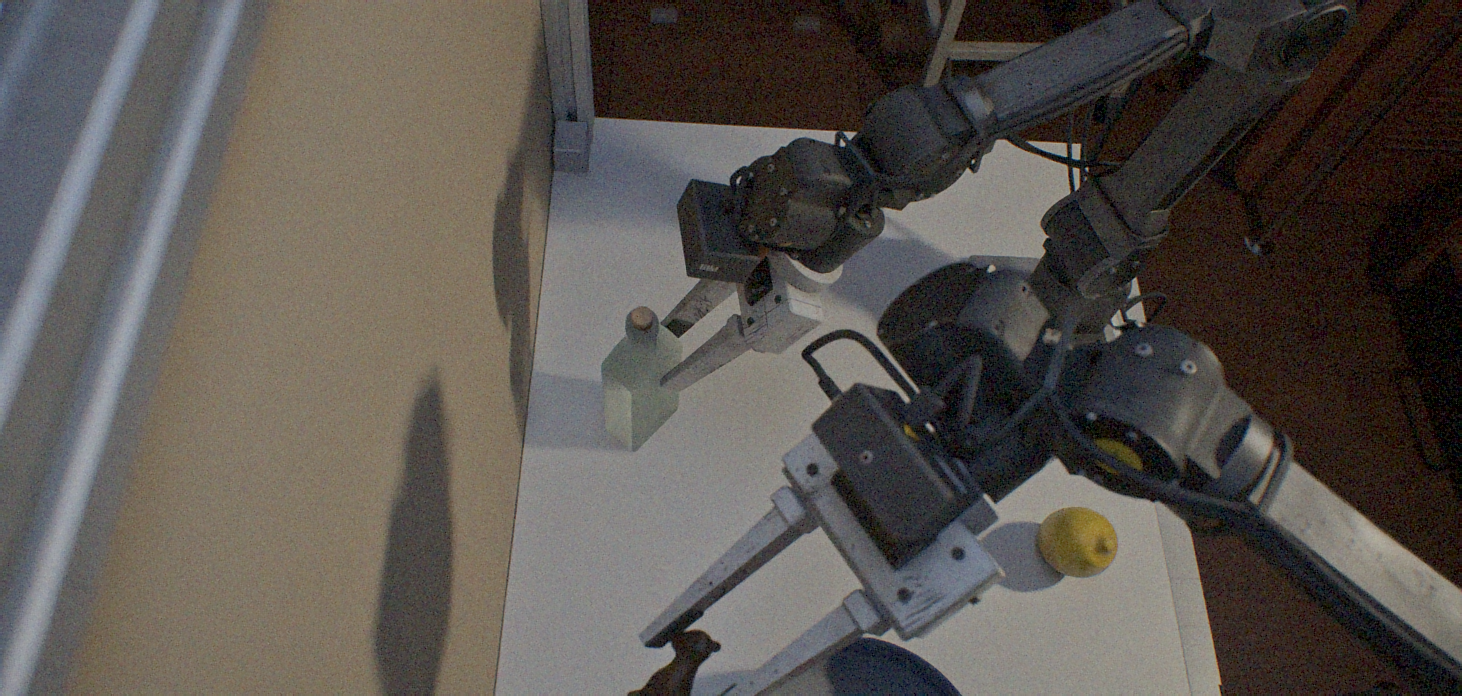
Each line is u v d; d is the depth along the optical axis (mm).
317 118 372
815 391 998
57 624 153
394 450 498
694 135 1138
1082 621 908
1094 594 921
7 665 144
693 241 720
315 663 395
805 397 994
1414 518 1889
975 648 891
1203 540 1841
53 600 152
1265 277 2126
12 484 141
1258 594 1800
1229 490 429
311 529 384
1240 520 425
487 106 707
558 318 1017
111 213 163
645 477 944
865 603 507
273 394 341
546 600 885
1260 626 1772
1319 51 694
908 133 666
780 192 674
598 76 2260
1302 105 1954
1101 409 430
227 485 308
